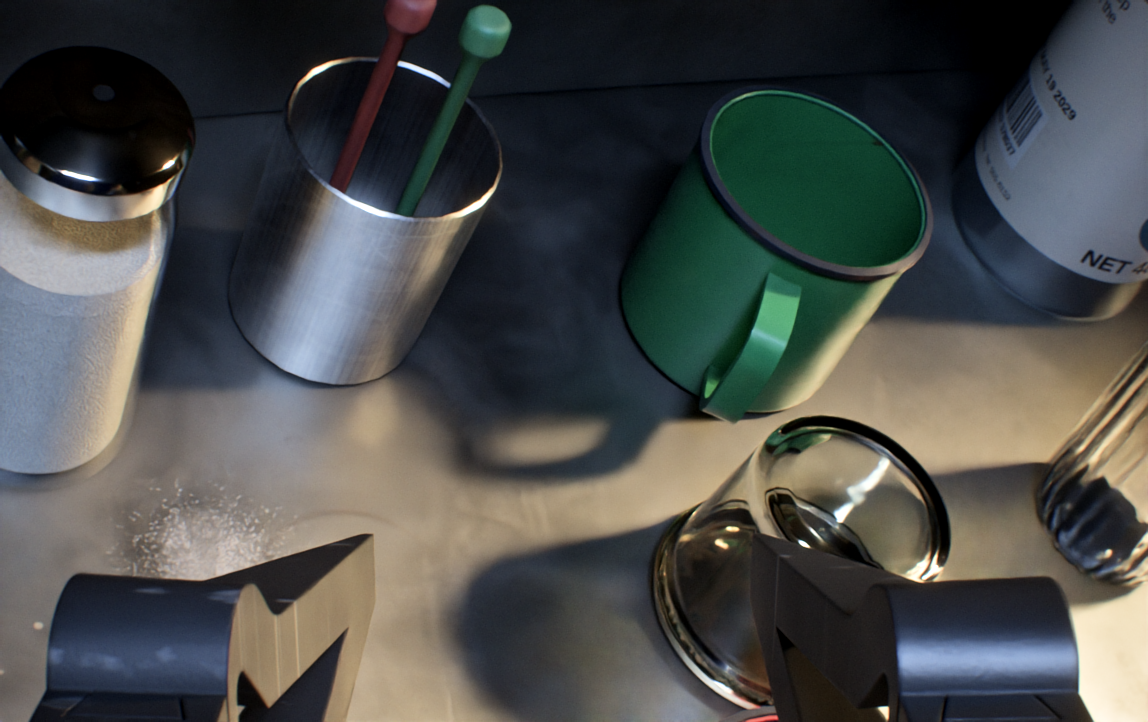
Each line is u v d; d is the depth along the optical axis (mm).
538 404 676
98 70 510
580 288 717
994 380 768
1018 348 785
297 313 622
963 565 700
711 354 684
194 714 194
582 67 773
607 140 774
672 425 692
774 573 259
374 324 625
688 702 620
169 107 515
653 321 694
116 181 497
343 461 631
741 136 708
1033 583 205
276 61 694
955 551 703
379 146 653
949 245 810
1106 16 723
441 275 623
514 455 658
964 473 729
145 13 645
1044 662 199
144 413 614
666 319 689
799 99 699
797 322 666
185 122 517
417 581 612
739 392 648
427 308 637
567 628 622
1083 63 736
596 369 695
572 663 614
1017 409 762
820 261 644
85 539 578
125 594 203
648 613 637
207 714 194
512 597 622
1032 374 778
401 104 640
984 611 201
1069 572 717
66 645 199
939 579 691
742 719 518
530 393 677
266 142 707
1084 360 796
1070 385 783
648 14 763
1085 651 695
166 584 204
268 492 613
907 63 869
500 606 618
